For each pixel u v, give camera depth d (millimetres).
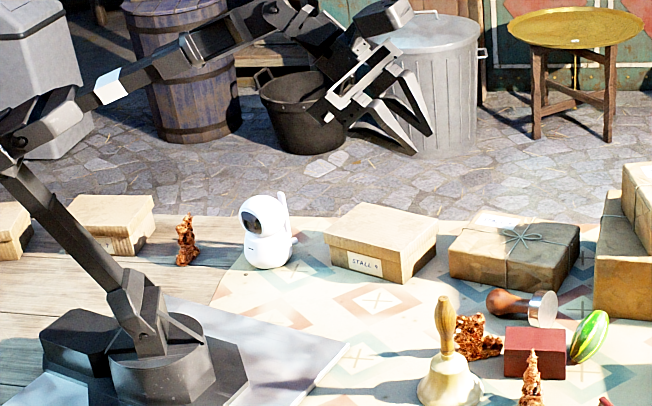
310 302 1342
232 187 3399
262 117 3992
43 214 1028
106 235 1509
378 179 3320
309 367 1186
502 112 3746
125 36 5424
